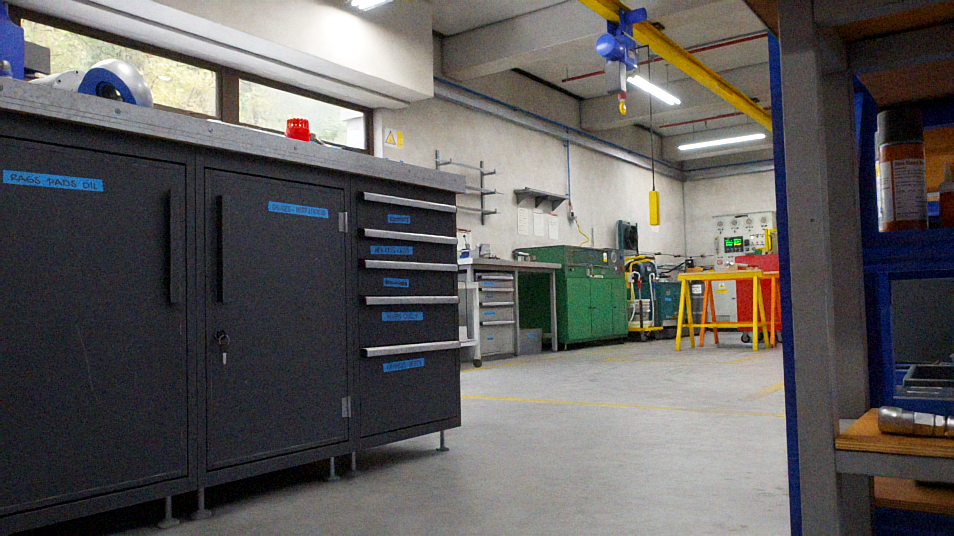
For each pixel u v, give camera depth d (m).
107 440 1.477
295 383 1.871
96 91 1.690
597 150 9.568
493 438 2.599
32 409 1.366
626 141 10.437
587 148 9.430
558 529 1.521
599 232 9.599
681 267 11.625
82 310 1.450
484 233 7.485
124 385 1.511
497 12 6.470
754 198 11.494
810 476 0.865
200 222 1.672
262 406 1.786
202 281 1.669
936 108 1.639
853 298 1.059
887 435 0.858
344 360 2.011
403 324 2.213
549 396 3.764
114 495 1.481
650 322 10.805
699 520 1.556
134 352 1.532
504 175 7.839
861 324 1.053
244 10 4.663
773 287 7.374
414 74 5.995
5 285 1.340
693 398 3.534
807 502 0.866
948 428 0.822
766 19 0.989
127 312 1.524
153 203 1.583
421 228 2.304
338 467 2.182
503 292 6.583
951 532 1.052
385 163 2.140
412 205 2.236
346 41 5.385
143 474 1.534
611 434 2.616
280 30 4.891
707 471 2.004
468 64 6.862
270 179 1.839
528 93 8.325
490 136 7.662
